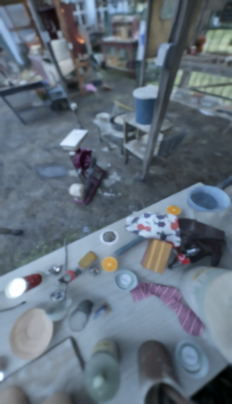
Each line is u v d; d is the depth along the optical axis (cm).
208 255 54.7
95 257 57.4
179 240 58.3
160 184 168.8
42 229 147.0
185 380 38.7
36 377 40.4
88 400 37.2
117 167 193.5
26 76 234.2
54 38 314.4
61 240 138.0
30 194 178.1
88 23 678.0
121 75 448.8
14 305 52.4
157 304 48.9
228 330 28.0
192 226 58.4
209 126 232.8
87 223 146.5
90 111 309.0
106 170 191.9
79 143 113.8
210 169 175.9
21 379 40.5
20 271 59.3
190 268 52.9
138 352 41.9
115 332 45.6
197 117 253.3
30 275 53.4
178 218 64.5
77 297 52.1
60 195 172.6
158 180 172.8
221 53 193.3
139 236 60.8
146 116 105.4
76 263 59.2
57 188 180.0
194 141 212.5
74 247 63.4
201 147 202.7
